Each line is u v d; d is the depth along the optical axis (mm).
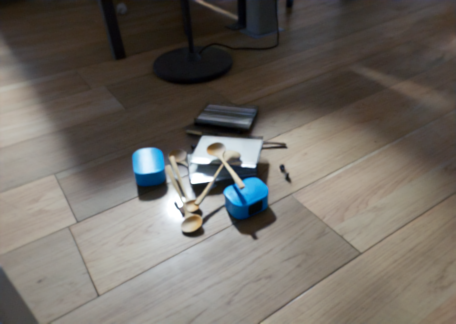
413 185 806
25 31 1682
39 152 960
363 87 1160
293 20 1677
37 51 1499
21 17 1837
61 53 1476
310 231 716
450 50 1334
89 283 648
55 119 1086
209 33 1598
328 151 913
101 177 872
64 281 654
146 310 603
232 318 586
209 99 1146
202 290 626
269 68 1302
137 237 724
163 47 1495
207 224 742
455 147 903
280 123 1022
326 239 700
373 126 989
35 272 672
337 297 607
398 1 1794
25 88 1247
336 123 1009
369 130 976
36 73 1337
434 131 958
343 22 1621
